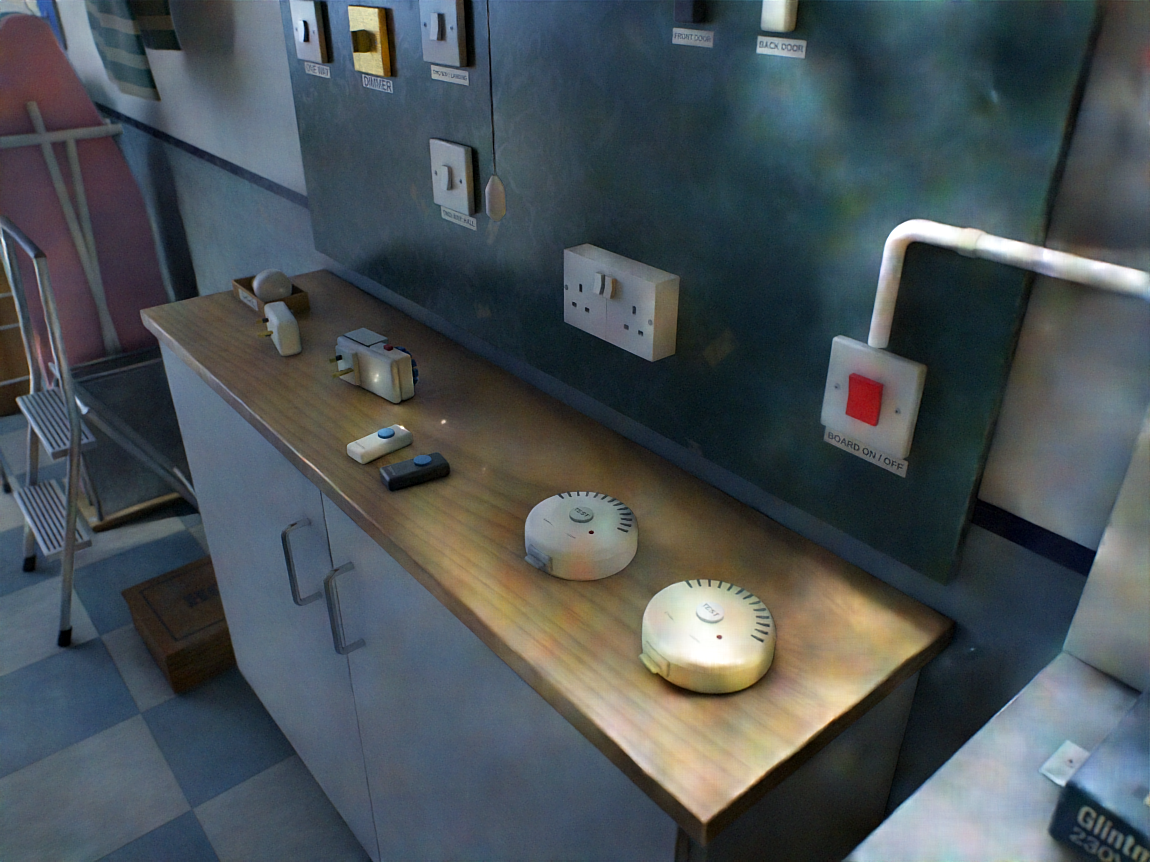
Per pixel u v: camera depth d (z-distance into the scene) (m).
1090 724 0.643
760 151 0.785
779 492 0.897
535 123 1.014
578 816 0.797
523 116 1.027
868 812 0.910
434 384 1.222
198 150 1.990
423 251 1.305
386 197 1.341
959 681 0.822
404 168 1.273
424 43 1.115
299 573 1.254
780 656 0.761
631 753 0.671
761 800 0.718
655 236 0.920
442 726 0.997
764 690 0.727
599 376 1.069
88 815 1.623
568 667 0.749
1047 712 0.653
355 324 1.410
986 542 0.755
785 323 0.824
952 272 0.682
